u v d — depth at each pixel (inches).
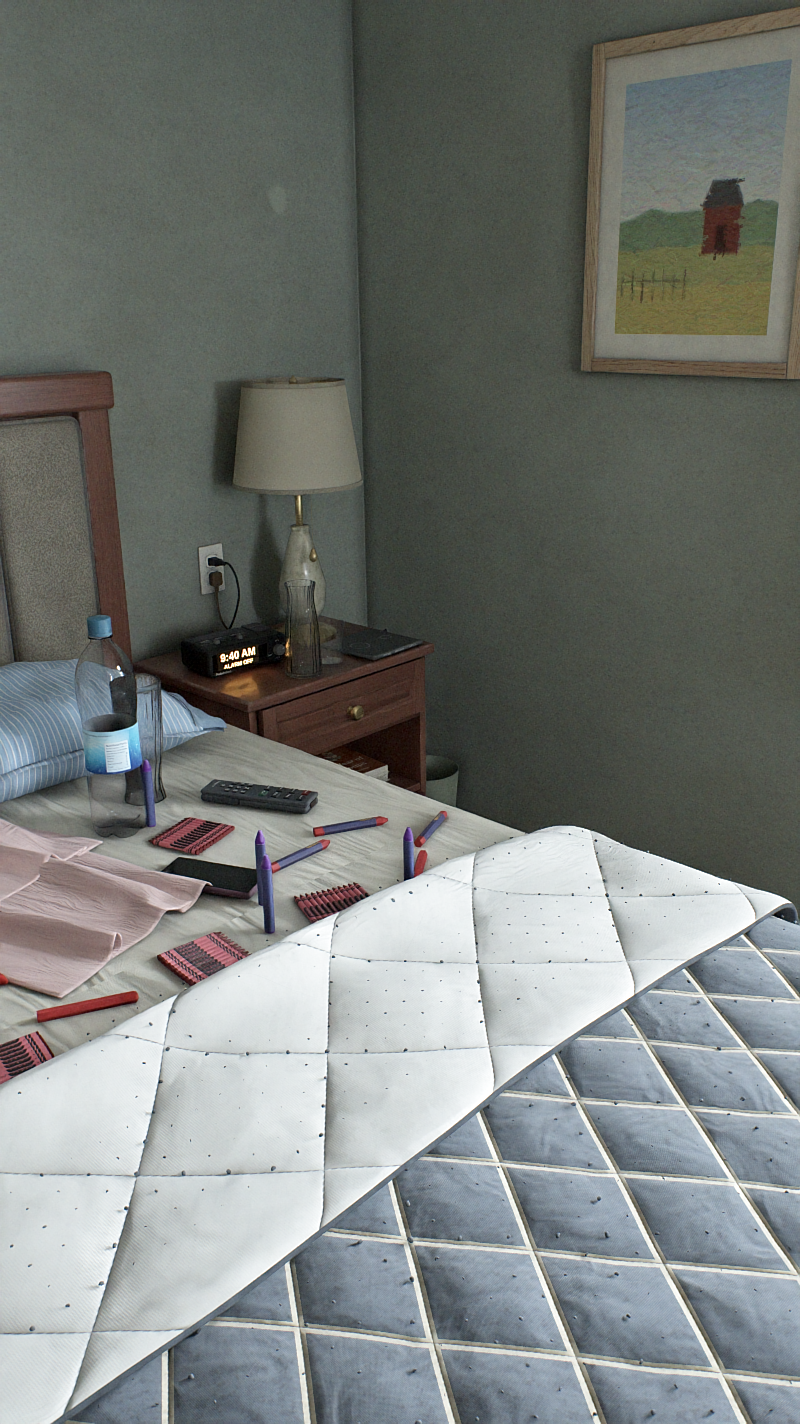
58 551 92.70
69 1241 38.84
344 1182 41.01
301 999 51.68
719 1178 41.92
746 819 100.30
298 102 105.53
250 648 100.85
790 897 99.28
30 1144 43.05
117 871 65.35
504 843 63.81
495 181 101.39
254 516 112.45
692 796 103.53
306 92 105.92
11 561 90.29
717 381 91.91
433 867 61.07
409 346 112.89
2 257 89.01
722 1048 49.20
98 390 92.64
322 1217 39.55
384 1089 45.82
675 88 87.84
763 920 58.09
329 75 107.35
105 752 67.83
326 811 73.38
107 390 93.22
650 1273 38.02
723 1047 49.25
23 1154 42.65
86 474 94.14
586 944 55.82
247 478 102.26
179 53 95.96
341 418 102.05
